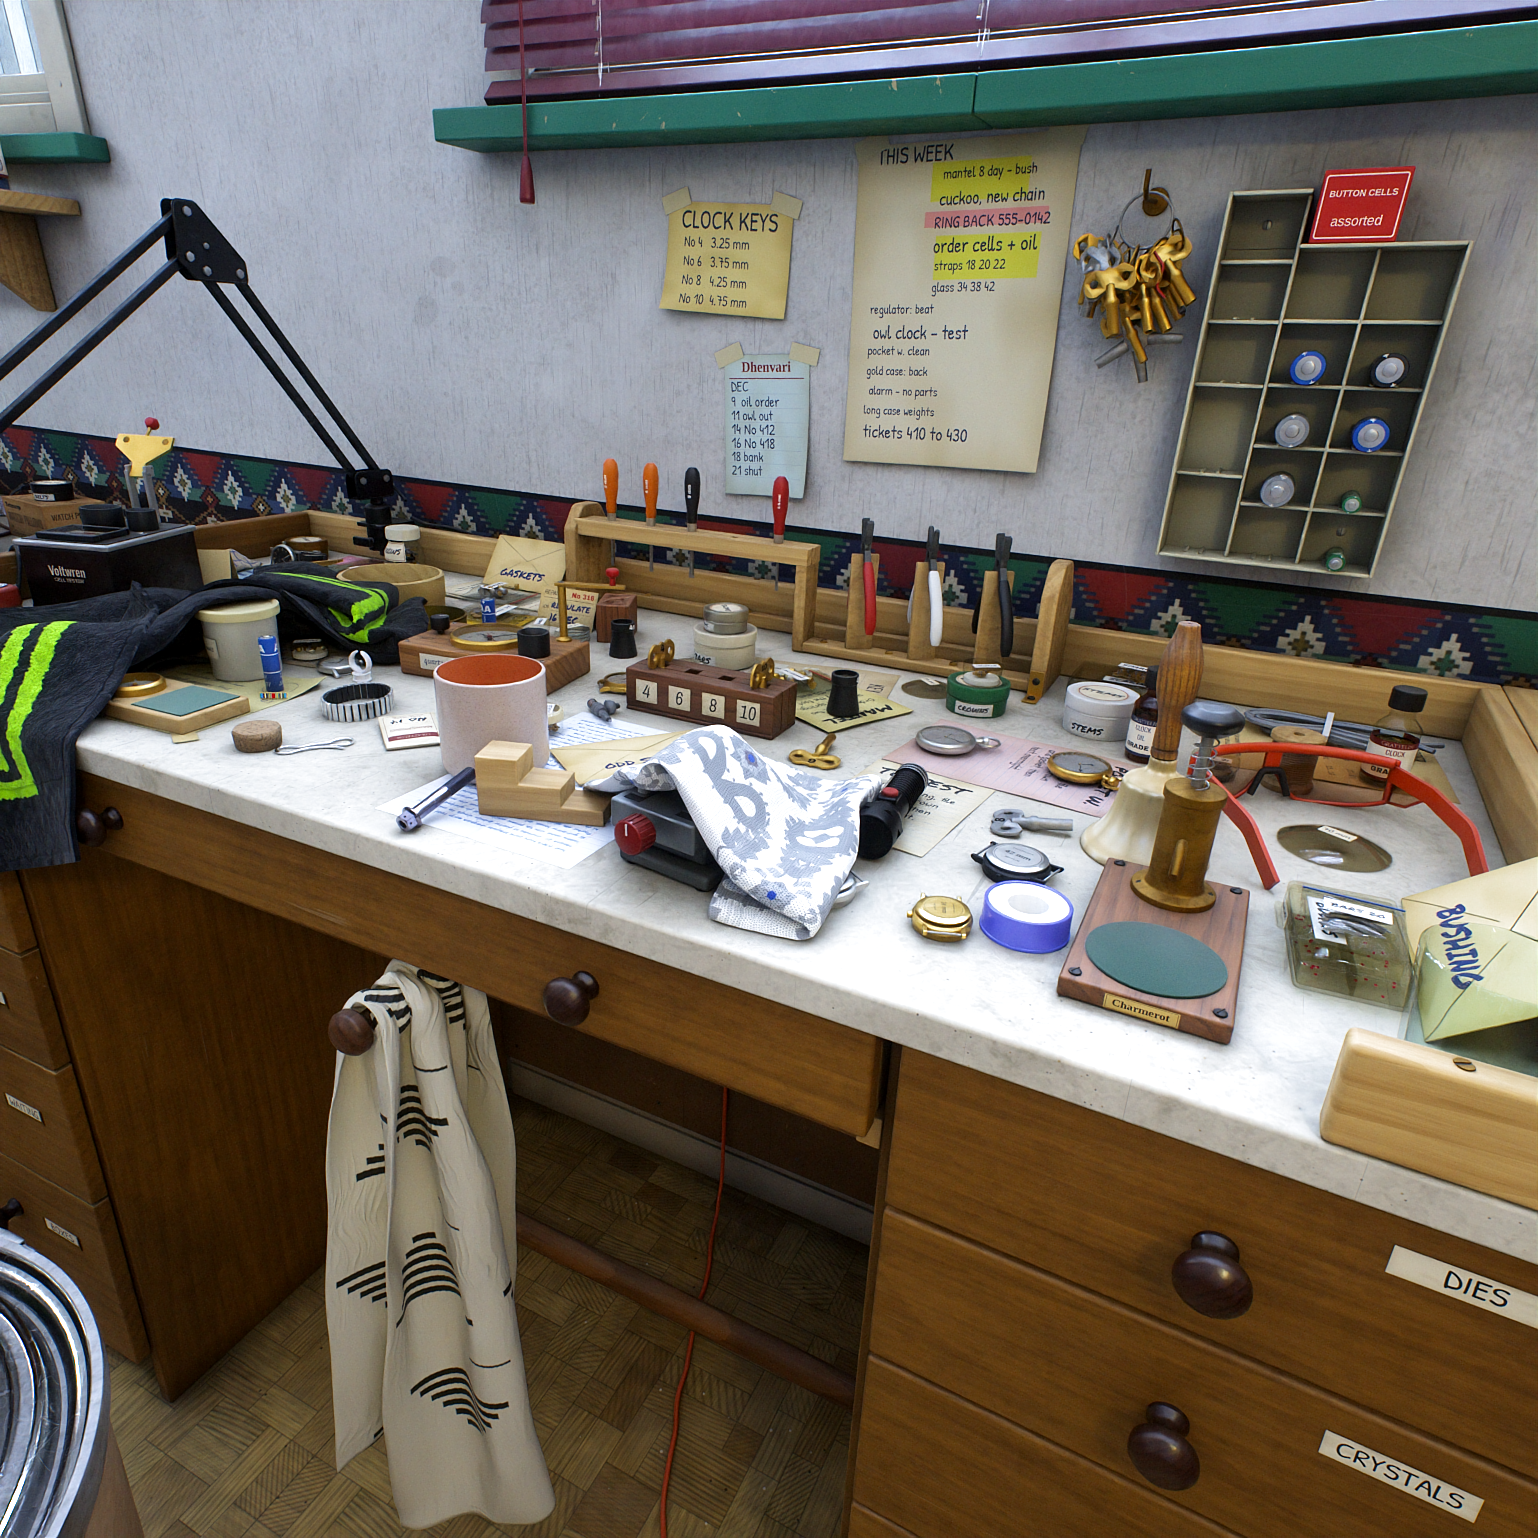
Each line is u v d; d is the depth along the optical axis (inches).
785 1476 47.02
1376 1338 18.37
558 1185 62.11
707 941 22.28
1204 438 37.04
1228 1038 19.52
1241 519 37.39
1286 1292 18.88
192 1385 50.14
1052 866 25.41
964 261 38.77
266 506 61.00
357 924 28.37
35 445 69.07
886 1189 22.62
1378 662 37.12
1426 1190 16.79
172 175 55.41
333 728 33.07
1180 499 38.07
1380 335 33.78
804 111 36.87
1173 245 33.85
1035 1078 19.49
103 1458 23.05
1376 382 32.62
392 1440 34.33
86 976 40.63
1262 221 34.17
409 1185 32.02
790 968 21.44
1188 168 34.72
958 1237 22.23
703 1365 51.77
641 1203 61.05
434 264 49.75
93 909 40.27
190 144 54.11
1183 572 39.03
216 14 50.57
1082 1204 20.28
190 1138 46.74
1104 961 21.15
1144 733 32.40
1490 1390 17.74
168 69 53.07
